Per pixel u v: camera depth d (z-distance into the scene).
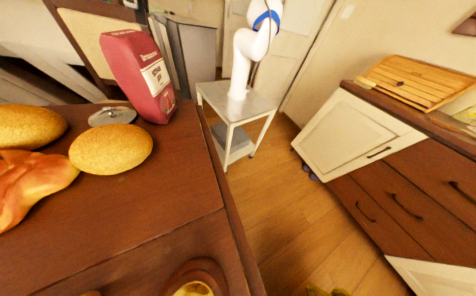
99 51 0.598
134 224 0.189
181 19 1.072
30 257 0.150
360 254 0.851
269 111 0.691
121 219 0.190
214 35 1.201
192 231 0.197
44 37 0.599
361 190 0.809
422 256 0.623
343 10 1.023
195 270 0.147
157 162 0.264
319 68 1.291
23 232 0.162
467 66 0.628
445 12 0.651
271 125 1.692
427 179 0.562
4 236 0.157
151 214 0.201
